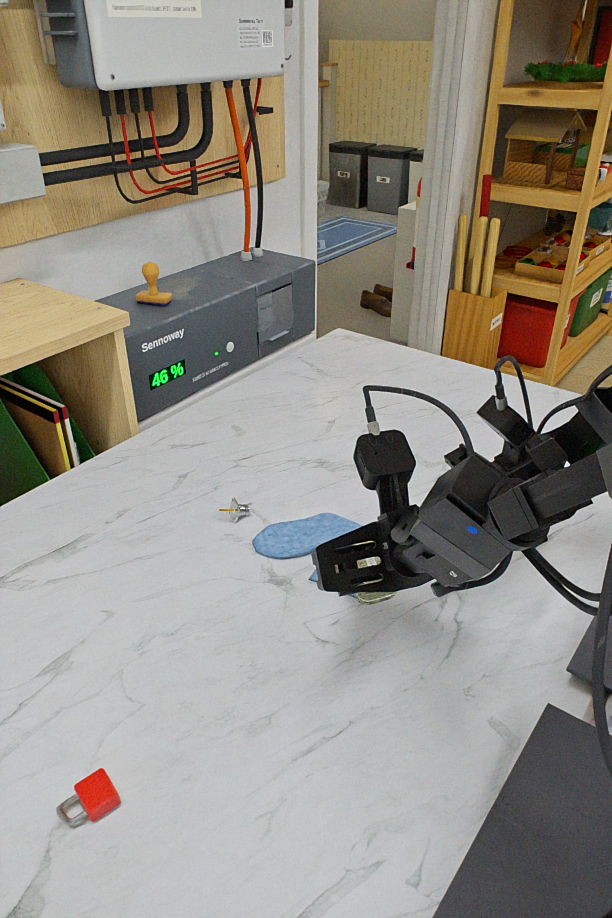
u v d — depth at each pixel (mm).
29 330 981
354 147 5443
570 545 844
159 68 1060
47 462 1130
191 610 750
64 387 1206
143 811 559
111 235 1316
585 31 2871
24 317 1025
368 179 5501
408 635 719
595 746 579
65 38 998
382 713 638
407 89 5304
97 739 615
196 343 1289
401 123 5451
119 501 922
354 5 4996
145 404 1232
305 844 536
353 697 653
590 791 545
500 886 485
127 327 1177
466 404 1157
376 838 540
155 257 1422
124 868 521
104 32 968
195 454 1023
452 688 662
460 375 1253
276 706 645
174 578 794
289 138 1640
